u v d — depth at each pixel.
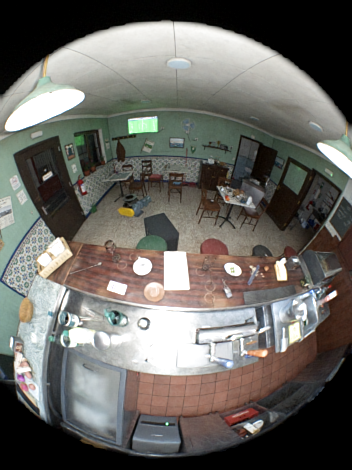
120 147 3.191
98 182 3.093
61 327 0.593
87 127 1.854
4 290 0.586
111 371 0.468
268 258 0.833
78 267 0.773
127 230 2.530
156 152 3.396
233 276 0.749
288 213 2.273
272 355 0.825
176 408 0.525
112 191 3.784
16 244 0.921
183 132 2.822
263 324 0.766
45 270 0.648
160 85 0.823
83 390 0.285
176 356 0.566
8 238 0.765
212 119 2.351
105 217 2.835
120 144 3.125
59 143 1.310
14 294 0.762
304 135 0.666
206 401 0.567
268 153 2.338
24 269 1.057
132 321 0.724
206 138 2.863
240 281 0.721
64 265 0.772
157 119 2.510
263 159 2.640
